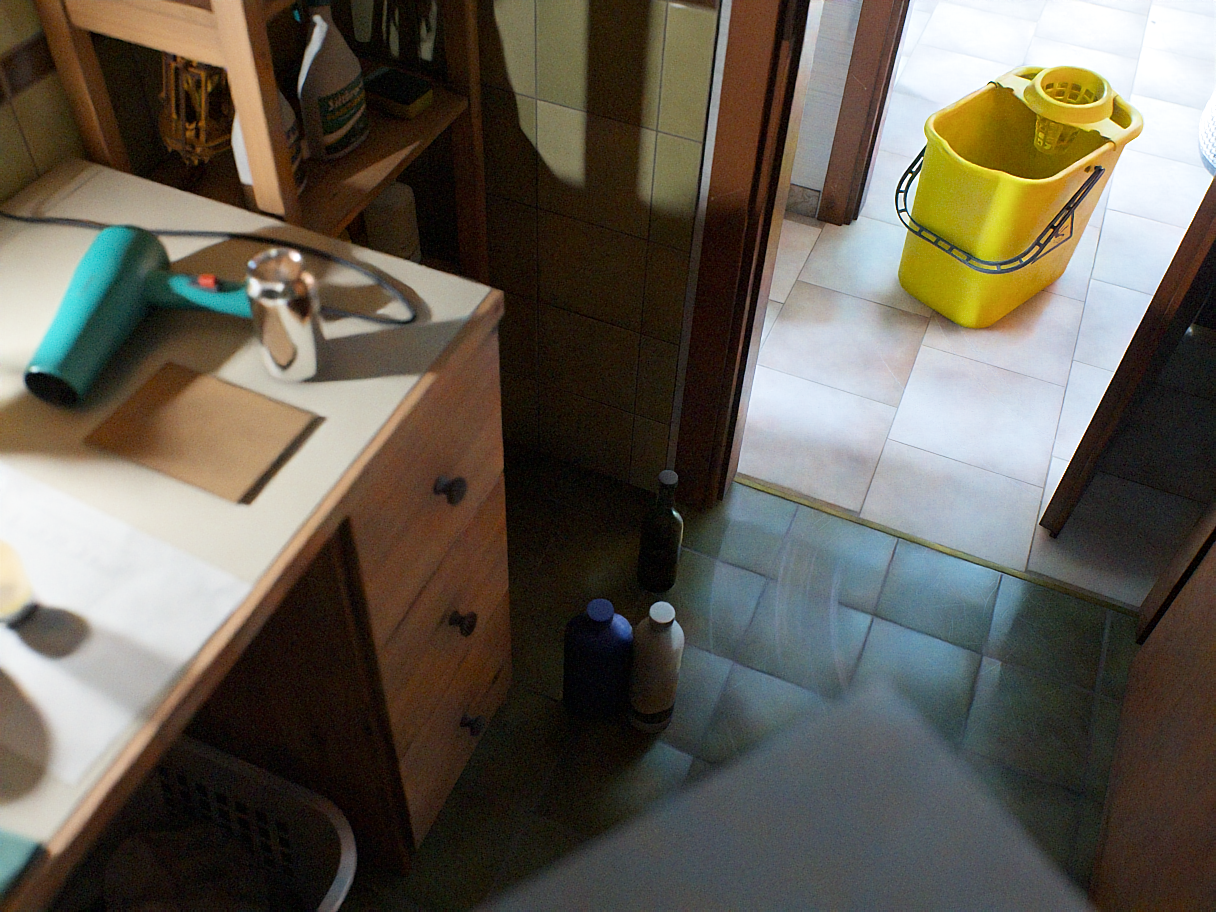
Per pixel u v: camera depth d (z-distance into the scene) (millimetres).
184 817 1644
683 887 510
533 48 1681
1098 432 2032
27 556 995
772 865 519
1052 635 2076
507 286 2039
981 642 2060
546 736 1895
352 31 1792
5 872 803
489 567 1548
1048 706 1975
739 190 1697
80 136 1412
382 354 1191
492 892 1716
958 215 2467
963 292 2586
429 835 1771
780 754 557
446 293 1263
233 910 1557
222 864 1635
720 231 1762
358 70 1549
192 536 1018
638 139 1715
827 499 2277
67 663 924
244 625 964
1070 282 2791
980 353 2597
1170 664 1759
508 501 2238
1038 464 2368
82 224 1311
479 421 1335
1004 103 2651
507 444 2342
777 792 543
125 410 1114
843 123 2709
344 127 1561
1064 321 2688
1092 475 2200
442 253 2048
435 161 1906
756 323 1945
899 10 2489
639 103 1672
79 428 1102
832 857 522
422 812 1621
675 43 1583
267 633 1322
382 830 1622
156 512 1035
